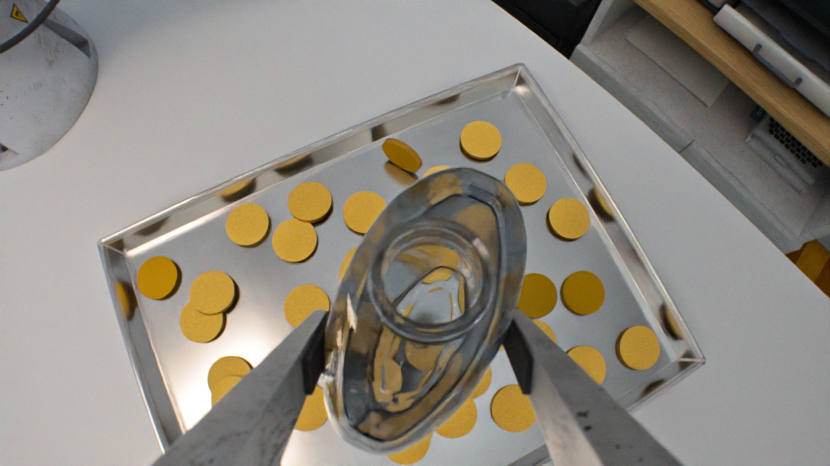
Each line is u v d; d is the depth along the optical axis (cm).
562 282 38.4
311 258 38.0
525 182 40.4
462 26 46.3
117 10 45.5
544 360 9.7
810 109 62.1
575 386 8.5
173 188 39.4
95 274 36.6
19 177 38.9
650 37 85.7
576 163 40.5
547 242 39.5
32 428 32.3
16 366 33.7
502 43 45.9
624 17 88.4
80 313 35.4
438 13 46.7
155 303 36.1
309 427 33.4
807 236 73.8
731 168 78.8
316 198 38.9
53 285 36.0
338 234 38.8
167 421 32.3
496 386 35.6
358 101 42.9
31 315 35.1
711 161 79.2
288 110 42.3
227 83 42.9
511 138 42.4
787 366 37.0
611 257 39.3
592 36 82.5
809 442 35.0
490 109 43.2
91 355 34.5
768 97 62.2
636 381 36.1
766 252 40.4
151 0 46.0
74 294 35.9
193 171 39.9
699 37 64.9
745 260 40.0
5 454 31.6
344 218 38.6
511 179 40.4
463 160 41.4
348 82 43.5
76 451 32.0
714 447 34.7
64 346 34.5
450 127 42.4
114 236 35.2
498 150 41.3
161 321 35.7
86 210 38.3
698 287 39.0
